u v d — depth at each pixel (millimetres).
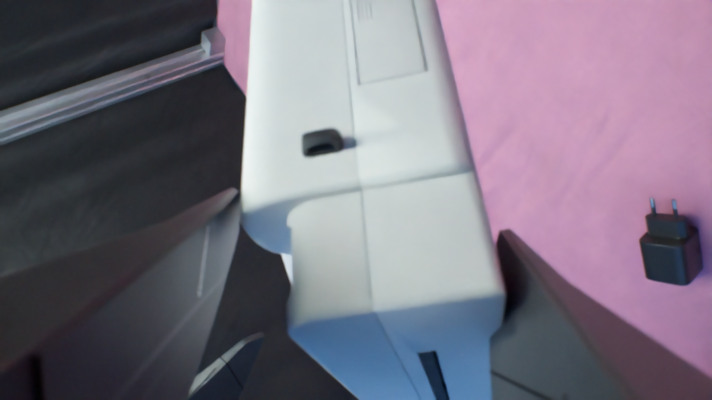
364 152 110
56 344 59
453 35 587
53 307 64
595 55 469
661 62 427
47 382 58
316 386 907
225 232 113
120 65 1000
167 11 952
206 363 873
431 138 108
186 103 1069
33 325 60
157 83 1037
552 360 84
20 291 67
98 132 984
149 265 80
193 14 994
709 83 407
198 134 1043
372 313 97
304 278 102
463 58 591
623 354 72
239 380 267
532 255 105
